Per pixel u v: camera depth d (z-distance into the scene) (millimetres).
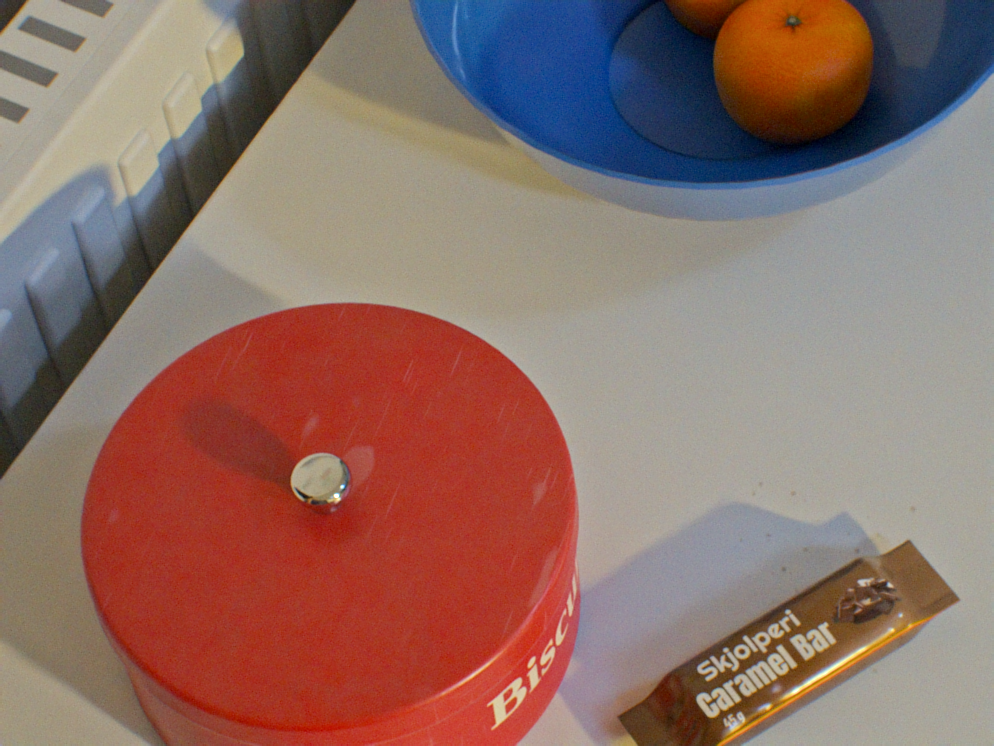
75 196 1081
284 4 1172
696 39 1119
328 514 921
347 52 1136
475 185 1092
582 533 997
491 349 957
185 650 898
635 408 1026
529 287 1061
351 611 900
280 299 1067
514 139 1006
